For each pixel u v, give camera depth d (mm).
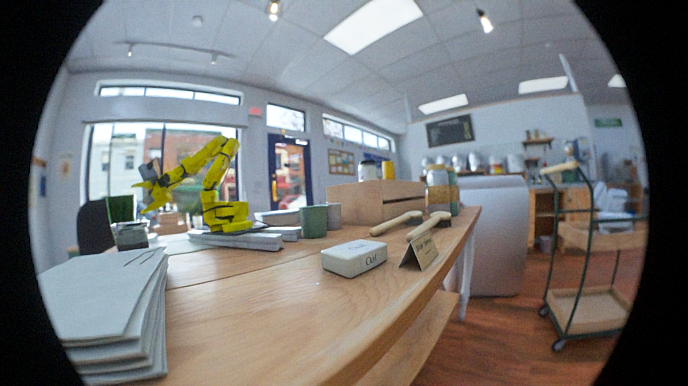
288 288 196
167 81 1755
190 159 357
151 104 1587
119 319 50
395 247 332
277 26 1584
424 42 1901
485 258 1128
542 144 1718
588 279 696
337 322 132
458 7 1176
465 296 946
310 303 163
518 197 988
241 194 2744
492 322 843
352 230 545
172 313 121
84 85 755
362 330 120
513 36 1284
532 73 1850
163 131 1939
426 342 659
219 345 96
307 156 3656
